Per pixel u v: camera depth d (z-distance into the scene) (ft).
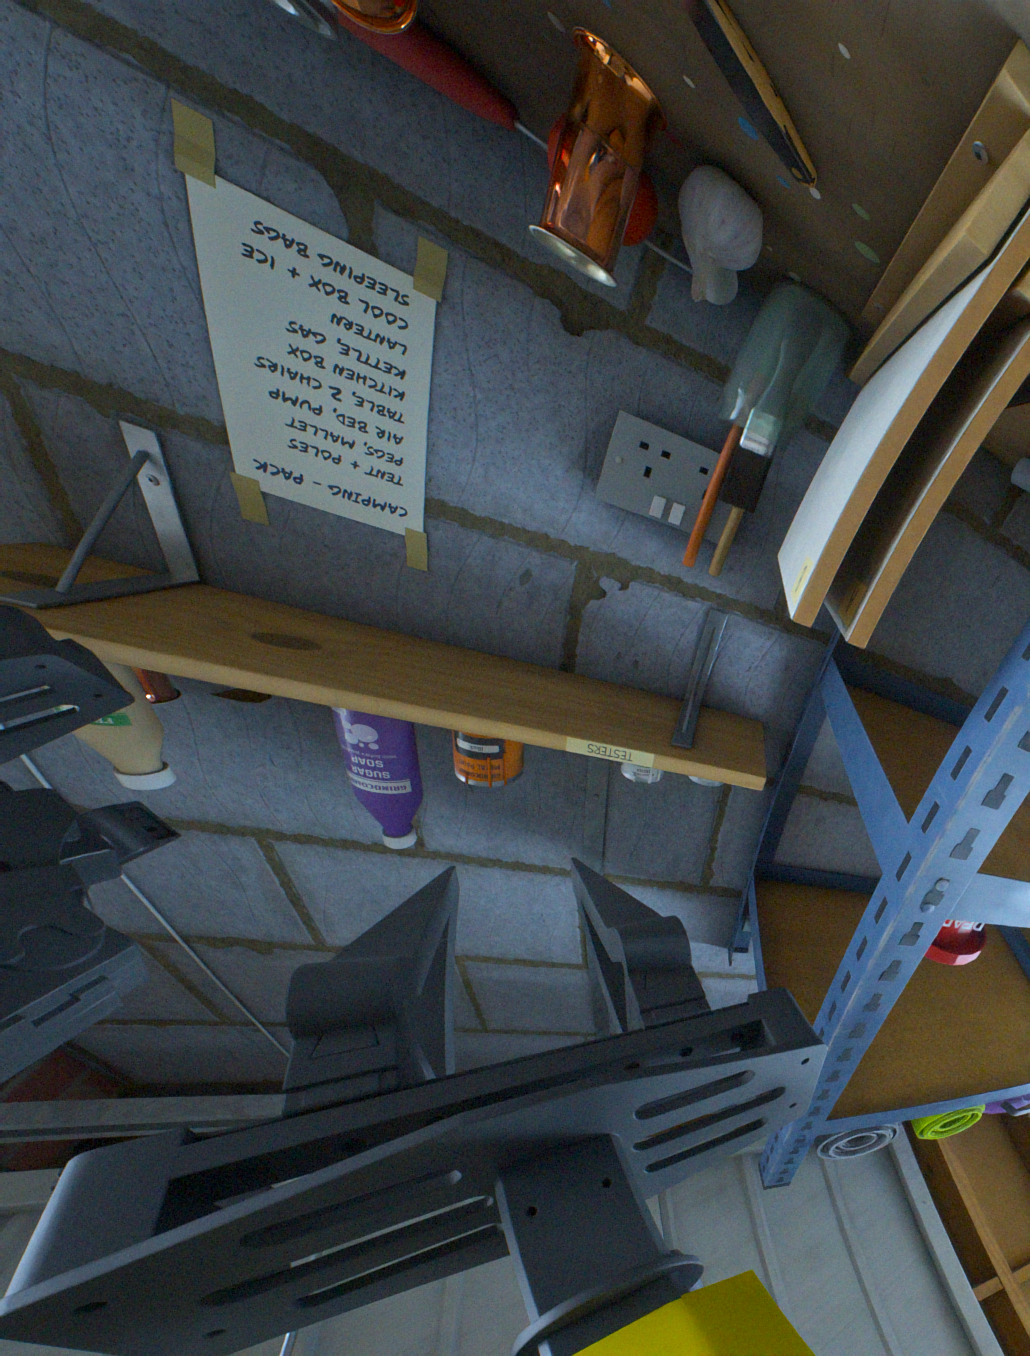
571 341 0.570
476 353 0.472
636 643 1.284
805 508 0.816
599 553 1.007
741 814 2.039
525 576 0.907
